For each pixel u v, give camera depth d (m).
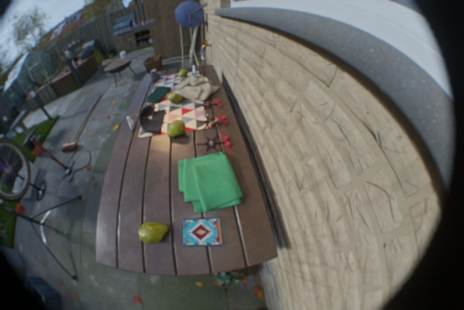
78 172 1.031
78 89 2.461
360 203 0.126
